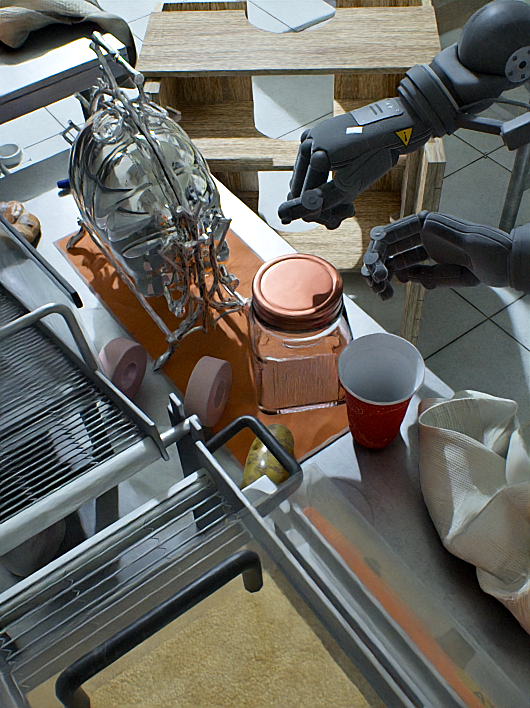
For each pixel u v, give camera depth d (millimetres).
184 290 815
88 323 922
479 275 743
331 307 726
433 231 750
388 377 782
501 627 679
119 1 2962
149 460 538
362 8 1665
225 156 1793
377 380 790
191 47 1599
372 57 1545
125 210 774
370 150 661
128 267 817
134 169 762
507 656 664
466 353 1836
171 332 856
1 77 1077
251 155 1791
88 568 505
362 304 1947
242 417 536
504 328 1878
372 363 770
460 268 763
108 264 981
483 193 2186
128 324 916
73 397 618
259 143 1817
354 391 790
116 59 726
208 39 1615
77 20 1150
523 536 687
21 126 2486
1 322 839
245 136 1837
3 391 658
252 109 1904
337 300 731
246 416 536
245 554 338
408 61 1531
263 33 1620
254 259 974
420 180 1603
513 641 671
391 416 734
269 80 2585
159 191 767
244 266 967
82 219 923
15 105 1070
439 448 725
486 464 723
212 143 1826
